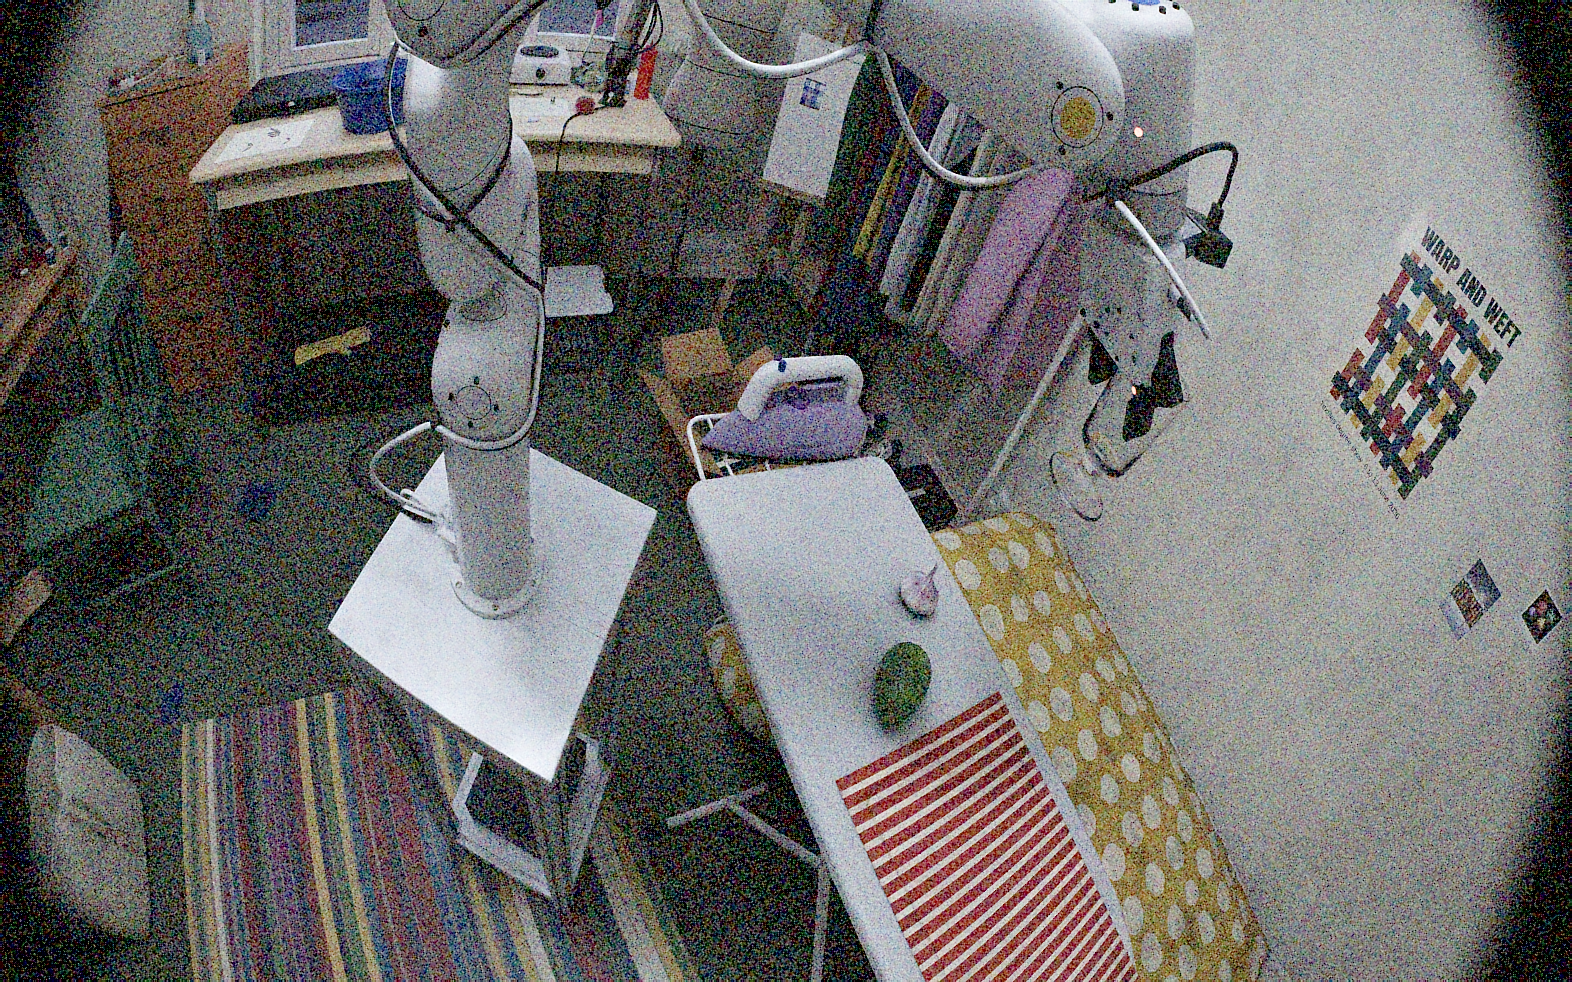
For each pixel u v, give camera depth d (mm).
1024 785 689
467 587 609
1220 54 1056
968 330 1402
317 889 859
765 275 3109
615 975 1055
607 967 1060
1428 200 631
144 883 581
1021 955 535
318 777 1013
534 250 511
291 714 1060
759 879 1321
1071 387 1751
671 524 1926
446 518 628
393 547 605
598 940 1094
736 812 1344
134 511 753
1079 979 523
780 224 2950
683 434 1713
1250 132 1043
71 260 690
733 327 2741
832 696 694
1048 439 1858
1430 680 705
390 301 2091
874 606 802
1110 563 1668
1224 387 1262
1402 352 763
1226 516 1288
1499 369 529
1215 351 1274
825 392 964
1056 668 1331
